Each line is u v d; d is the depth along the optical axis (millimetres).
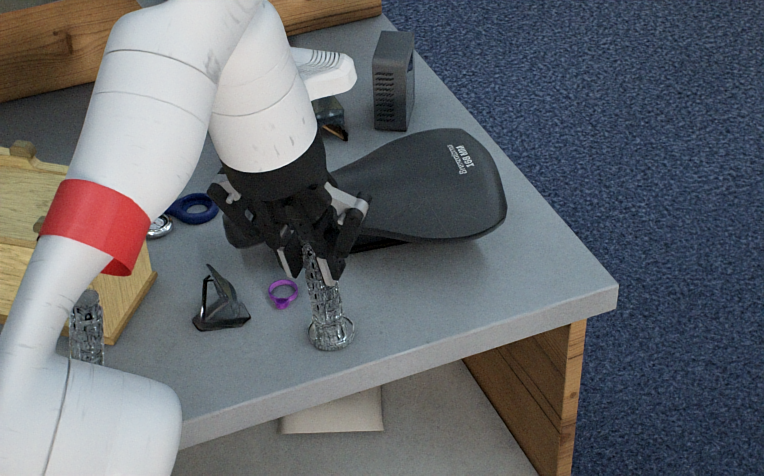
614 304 1100
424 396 1428
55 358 671
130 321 1068
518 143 2558
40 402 641
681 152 2517
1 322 1068
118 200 685
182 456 1368
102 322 958
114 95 702
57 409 642
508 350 1323
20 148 1053
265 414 1006
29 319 656
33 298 661
